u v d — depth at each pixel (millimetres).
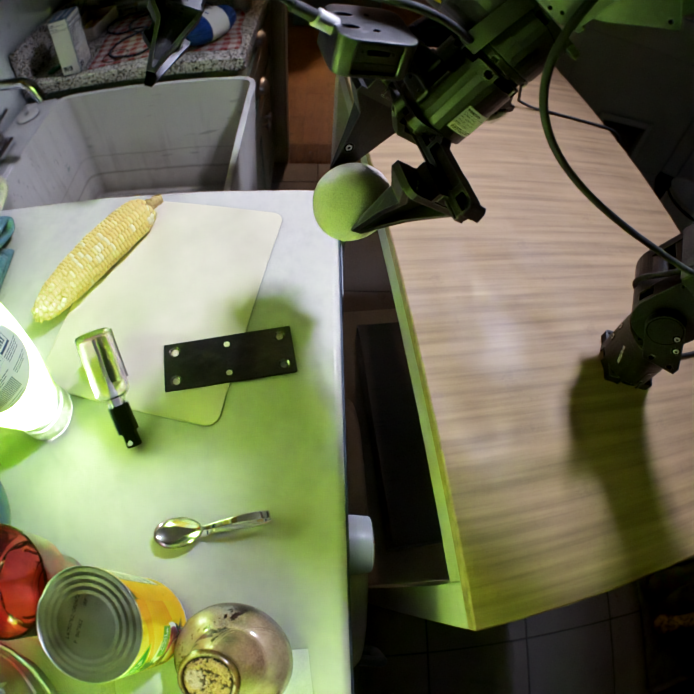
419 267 454
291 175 1982
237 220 511
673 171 1864
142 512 352
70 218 508
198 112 960
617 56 1362
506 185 530
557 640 1132
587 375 407
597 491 352
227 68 894
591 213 522
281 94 1700
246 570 338
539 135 599
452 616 348
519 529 335
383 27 212
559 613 1173
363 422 1286
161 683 284
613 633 1135
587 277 467
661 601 1178
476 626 297
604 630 1142
